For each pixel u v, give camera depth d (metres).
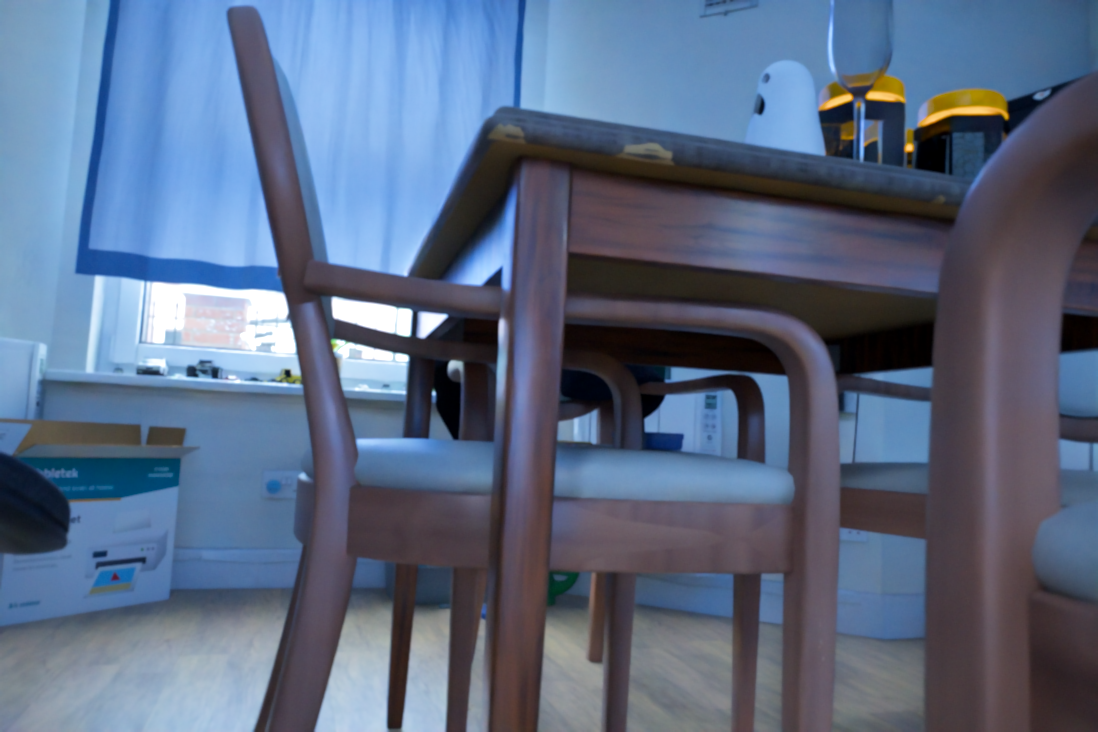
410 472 0.745
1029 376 0.334
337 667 1.721
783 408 2.432
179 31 2.497
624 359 1.533
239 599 2.349
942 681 0.340
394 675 1.379
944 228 0.762
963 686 0.328
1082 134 0.289
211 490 2.508
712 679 1.768
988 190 0.333
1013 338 0.333
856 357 1.533
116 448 2.103
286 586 2.540
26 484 0.459
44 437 2.189
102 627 1.957
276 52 2.527
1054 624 0.310
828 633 0.775
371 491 0.755
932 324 1.346
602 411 1.853
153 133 2.437
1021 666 0.321
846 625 2.280
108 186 2.384
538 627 0.625
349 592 0.761
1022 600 0.324
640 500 0.755
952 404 0.346
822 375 0.793
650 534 0.751
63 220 2.439
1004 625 0.321
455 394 1.963
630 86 2.773
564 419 1.833
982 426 0.331
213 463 2.515
